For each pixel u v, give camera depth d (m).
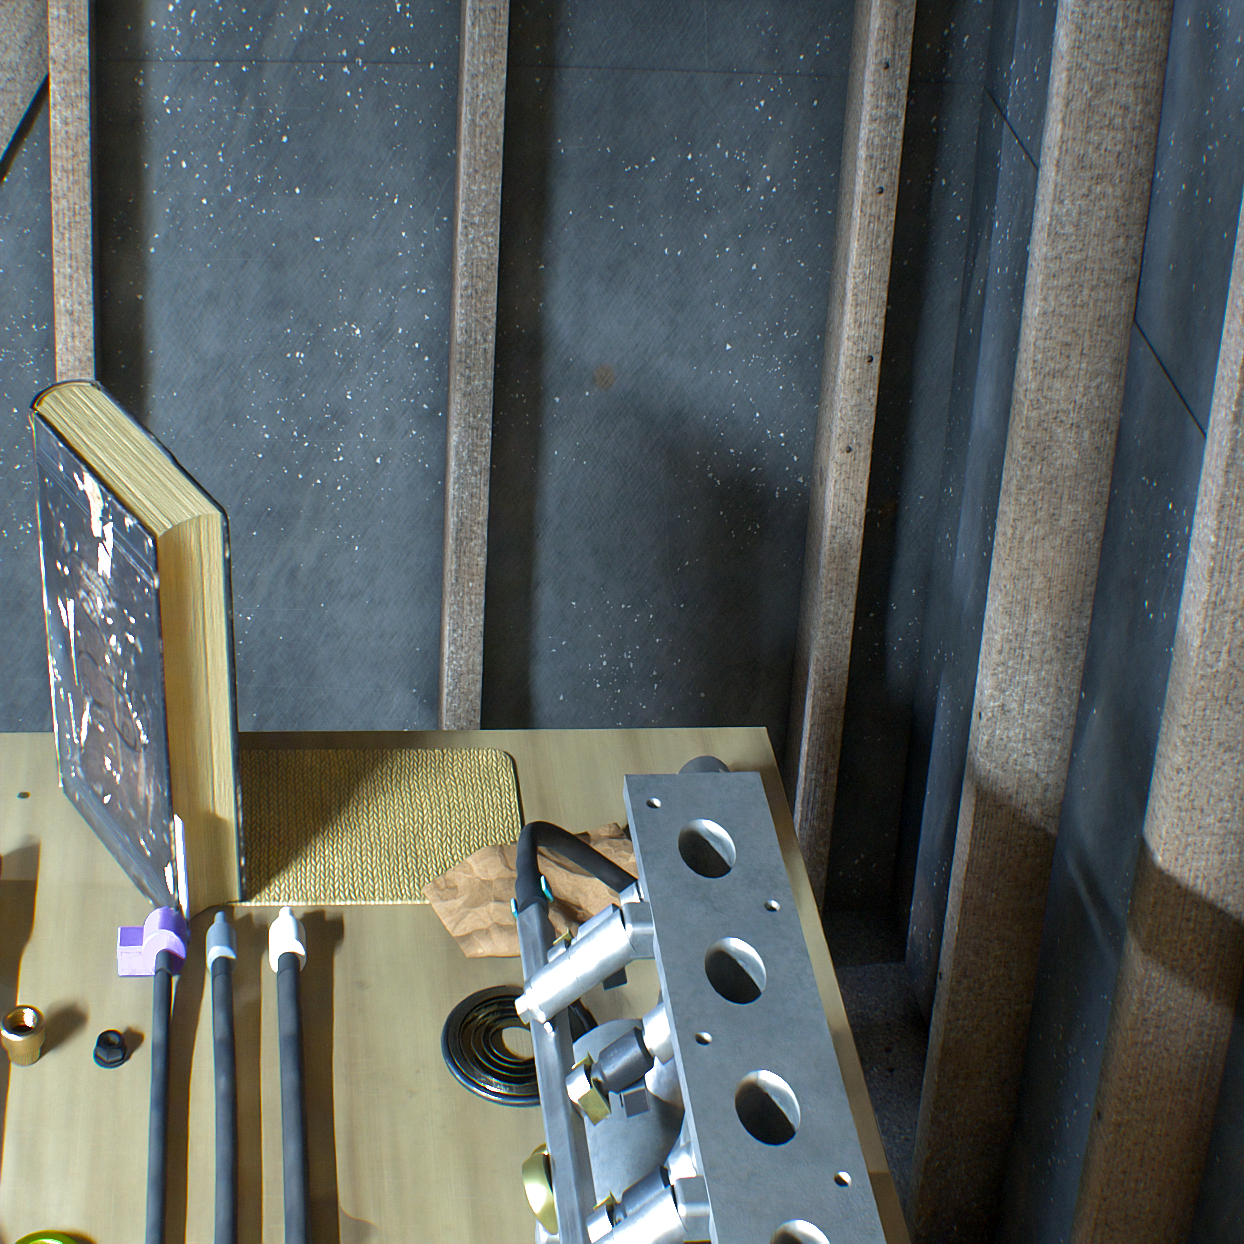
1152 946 1.748
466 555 2.447
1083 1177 1.872
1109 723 2.065
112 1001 1.597
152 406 2.432
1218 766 1.693
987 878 2.209
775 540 2.594
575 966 1.316
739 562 2.599
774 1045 1.238
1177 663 1.684
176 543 1.553
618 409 2.506
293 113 2.332
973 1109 2.316
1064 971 2.182
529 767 1.850
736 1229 1.132
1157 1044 1.786
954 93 2.420
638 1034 1.289
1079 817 2.142
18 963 1.617
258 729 2.595
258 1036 1.584
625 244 2.436
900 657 2.675
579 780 1.842
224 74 2.305
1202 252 1.852
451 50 2.333
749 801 1.404
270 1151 1.501
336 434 2.474
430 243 2.407
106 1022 1.580
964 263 2.495
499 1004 1.626
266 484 2.484
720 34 2.365
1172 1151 1.831
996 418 2.392
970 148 2.445
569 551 2.563
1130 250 1.980
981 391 2.442
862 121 2.343
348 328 2.431
